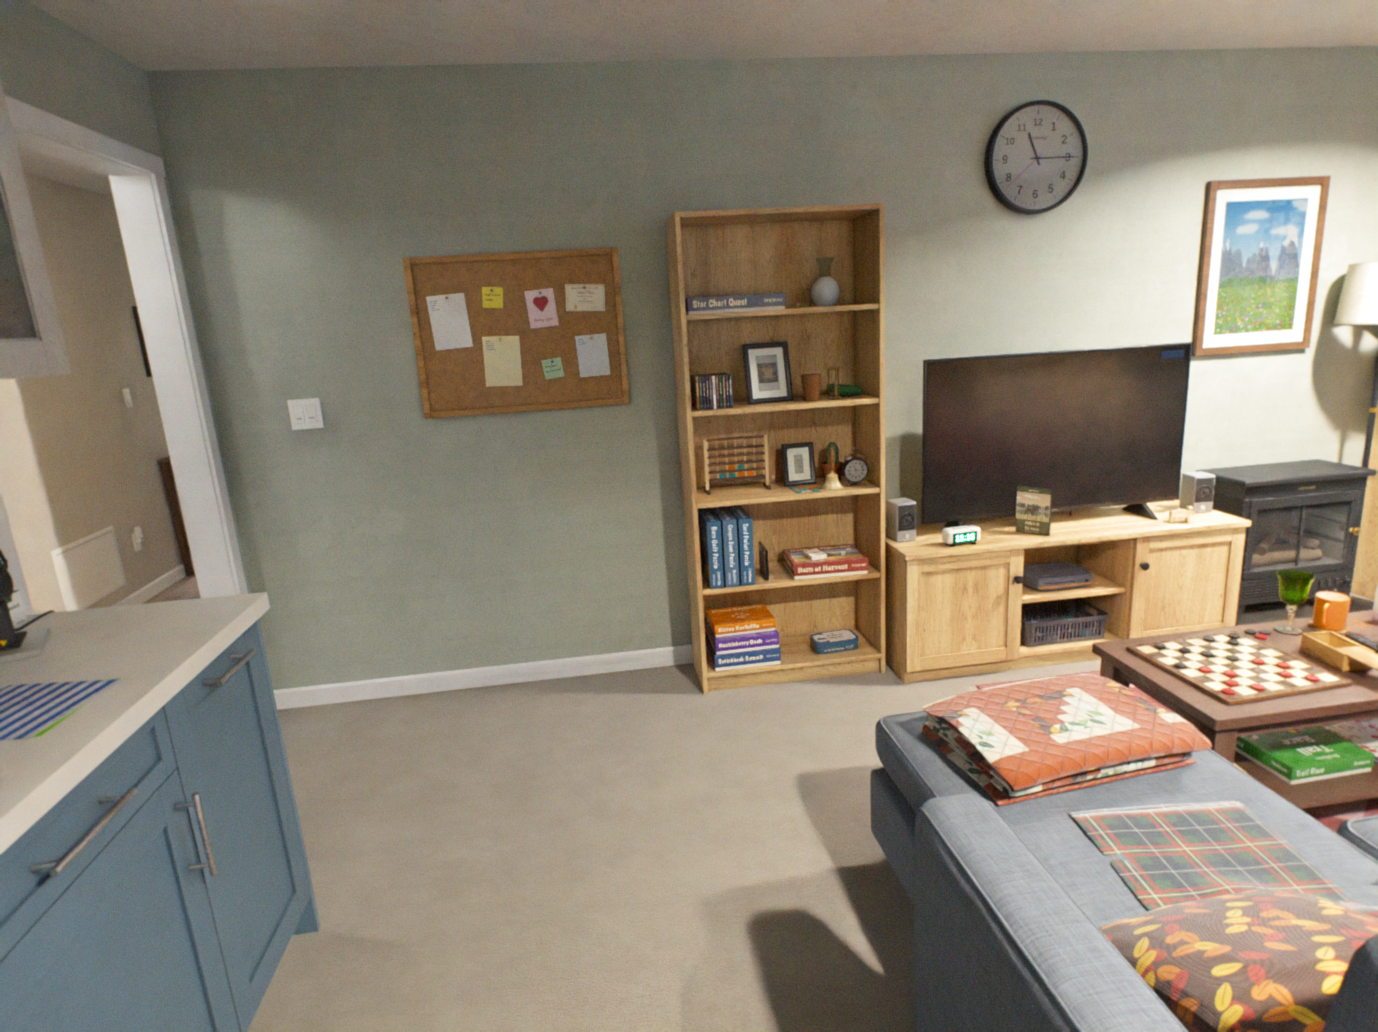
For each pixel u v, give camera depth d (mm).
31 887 1101
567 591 3402
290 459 3125
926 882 1388
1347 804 2316
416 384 3126
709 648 3371
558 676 3473
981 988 1202
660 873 2208
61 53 2302
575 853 2314
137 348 5068
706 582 3243
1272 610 3740
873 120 3136
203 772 1583
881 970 1841
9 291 1642
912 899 1893
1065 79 3201
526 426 3221
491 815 2519
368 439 3149
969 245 3301
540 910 2095
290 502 3163
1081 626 3316
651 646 3512
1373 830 1558
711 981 1839
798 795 2527
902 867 1942
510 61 2894
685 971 1872
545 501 3301
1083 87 3218
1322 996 957
